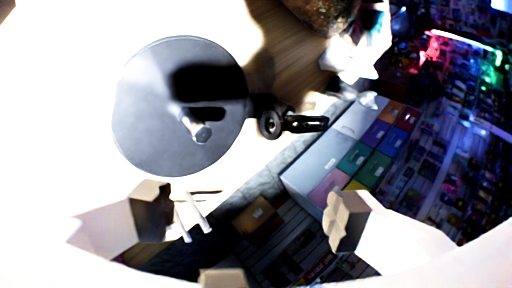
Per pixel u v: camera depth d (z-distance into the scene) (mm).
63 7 118
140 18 179
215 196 356
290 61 328
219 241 1926
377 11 373
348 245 59
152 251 320
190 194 308
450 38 2505
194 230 1652
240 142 339
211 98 261
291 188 1851
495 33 1735
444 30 2623
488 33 1677
